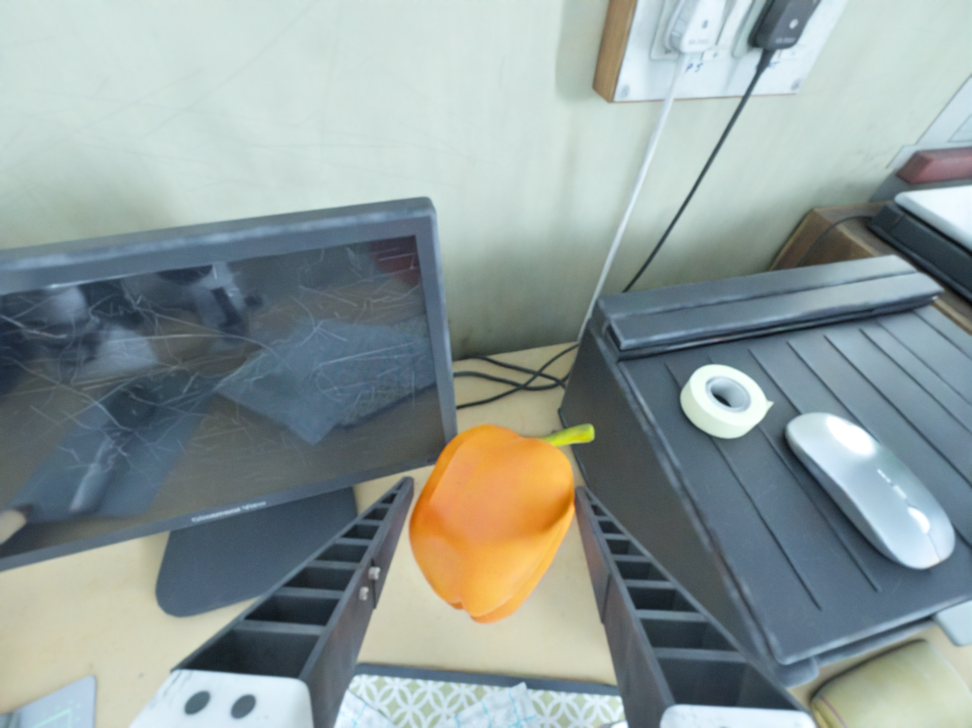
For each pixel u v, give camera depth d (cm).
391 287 24.4
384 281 23.9
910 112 49.1
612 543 14.0
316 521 43.1
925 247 47.7
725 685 9.4
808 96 44.5
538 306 61.4
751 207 55.5
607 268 51.0
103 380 23.3
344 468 36.8
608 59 35.1
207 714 7.5
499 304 59.2
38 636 37.0
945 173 54.5
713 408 29.1
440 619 39.0
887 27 40.4
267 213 41.1
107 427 25.8
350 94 34.7
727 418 28.6
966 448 29.9
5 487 27.0
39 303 19.3
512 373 58.2
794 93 39.4
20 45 27.7
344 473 37.4
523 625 38.9
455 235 48.3
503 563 15.5
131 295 20.3
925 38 42.2
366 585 12.0
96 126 32.3
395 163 40.1
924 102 48.5
